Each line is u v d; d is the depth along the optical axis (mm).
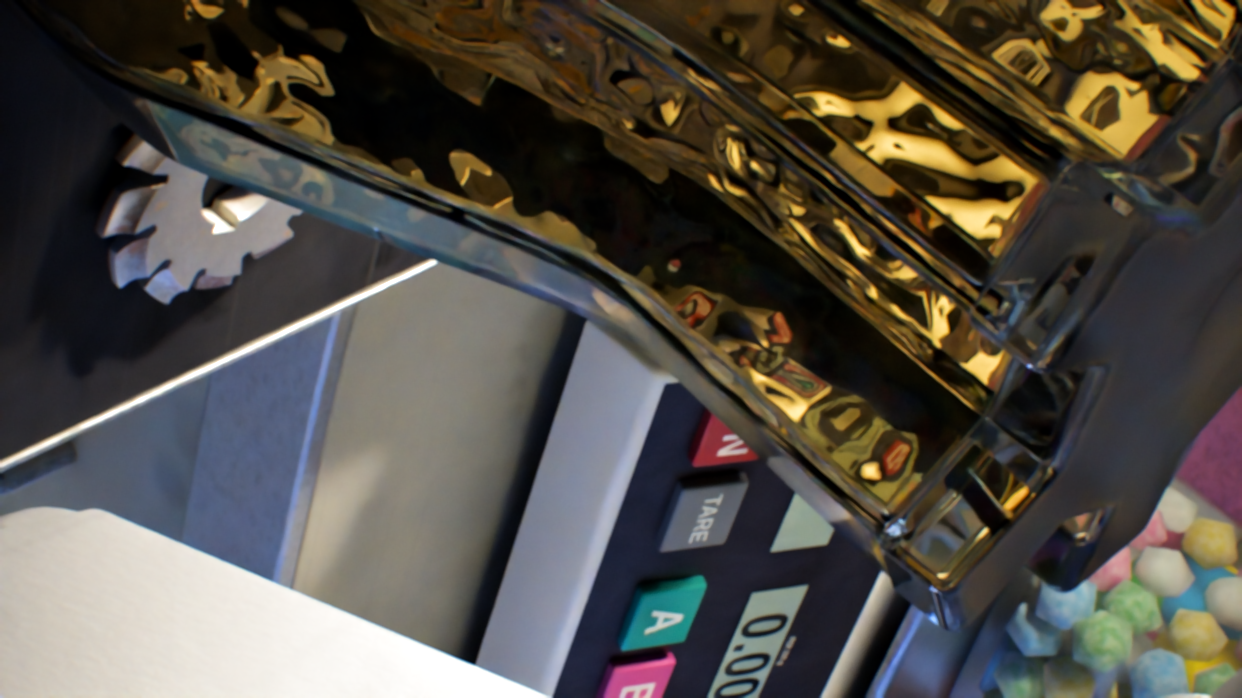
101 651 75
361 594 754
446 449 734
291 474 677
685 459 742
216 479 706
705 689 843
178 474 796
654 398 716
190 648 77
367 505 718
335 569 729
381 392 681
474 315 693
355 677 79
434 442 725
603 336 719
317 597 732
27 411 467
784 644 841
